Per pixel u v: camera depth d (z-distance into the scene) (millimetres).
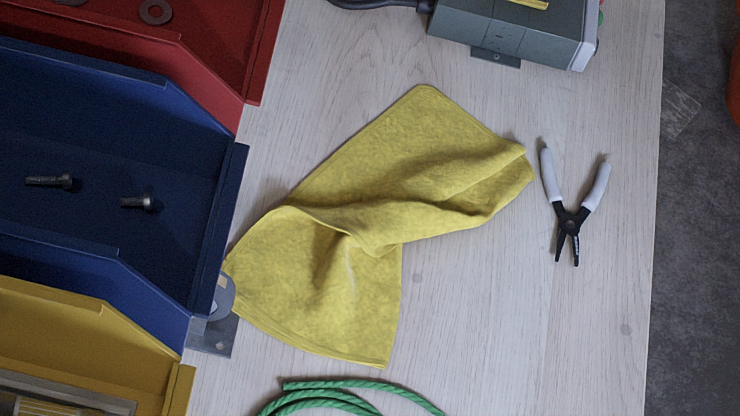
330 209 1628
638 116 1812
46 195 767
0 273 698
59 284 698
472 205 1687
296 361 1547
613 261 1693
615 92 1824
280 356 1546
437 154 1711
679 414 2669
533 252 1677
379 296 1602
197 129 759
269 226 1618
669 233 2873
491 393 1574
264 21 807
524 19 1780
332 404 1521
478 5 1777
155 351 688
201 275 719
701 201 2930
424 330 1597
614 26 1881
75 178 776
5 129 782
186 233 772
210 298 713
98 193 774
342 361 1558
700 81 3095
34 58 725
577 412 1583
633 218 1730
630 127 1800
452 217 1649
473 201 1691
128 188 779
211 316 1516
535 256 1675
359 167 1686
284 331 1557
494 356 1598
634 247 1709
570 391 1594
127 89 741
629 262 1697
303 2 1797
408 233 1634
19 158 775
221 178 749
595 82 1826
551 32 1778
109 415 708
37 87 750
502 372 1590
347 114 1724
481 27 1785
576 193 1732
